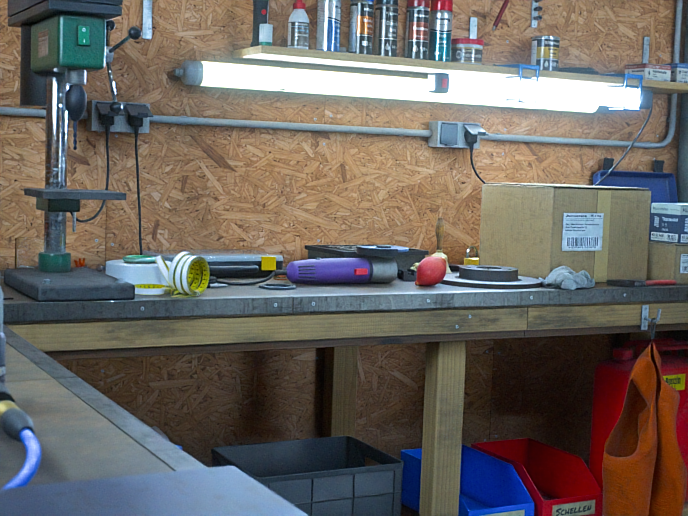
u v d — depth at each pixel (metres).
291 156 3.190
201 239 3.086
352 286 2.760
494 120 3.501
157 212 3.021
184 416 3.111
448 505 2.801
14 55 2.812
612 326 2.957
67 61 2.295
